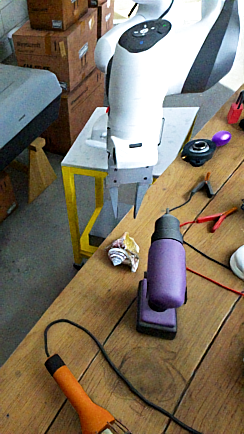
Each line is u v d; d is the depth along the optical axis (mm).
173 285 526
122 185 2210
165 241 579
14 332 1722
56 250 1999
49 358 661
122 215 1640
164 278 534
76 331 741
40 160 2188
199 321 696
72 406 652
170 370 652
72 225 1525
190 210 877
